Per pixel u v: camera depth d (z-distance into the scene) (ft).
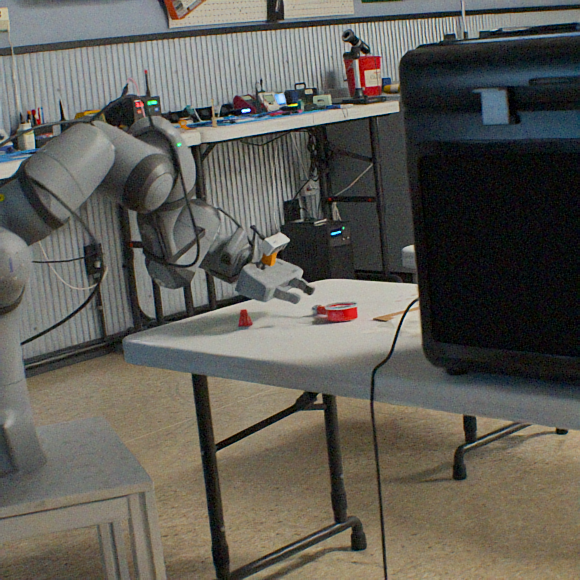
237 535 10.360
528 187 6.002
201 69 18.502
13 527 6.059
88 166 6.671
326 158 19.576
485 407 6.369
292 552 9.245
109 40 17.195
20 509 6.052
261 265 8.456
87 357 17.236
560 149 5.809
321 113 17.362
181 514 10.975
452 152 6.246
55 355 16.756
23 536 6.081
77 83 16.903
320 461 12.036
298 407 8.828
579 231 5.850
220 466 12.185
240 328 8.368
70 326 17.061
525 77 5.898
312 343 7.737
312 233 18.976
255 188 19.417
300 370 7.244
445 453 11.876
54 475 6.445
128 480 6.262
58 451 6.856
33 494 6.175
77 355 17.112
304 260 19.186
